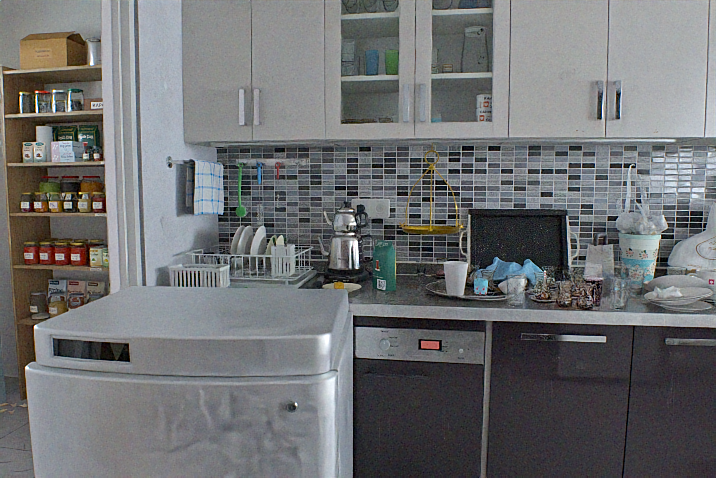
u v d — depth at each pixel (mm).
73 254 2997
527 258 2225
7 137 2977
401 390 1822
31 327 3191
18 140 3061
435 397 1805
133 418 1140
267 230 2485
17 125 3049
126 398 1137
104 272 3315
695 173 2159
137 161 1859
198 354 1148
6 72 2922
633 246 2064
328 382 1152
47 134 3065
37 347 1206
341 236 2205
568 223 2213
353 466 1879
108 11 1762
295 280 2214
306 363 1163
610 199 2225
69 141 2942
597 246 1878
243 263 2271
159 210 1984
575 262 2274
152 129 1922
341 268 2198
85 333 1172
